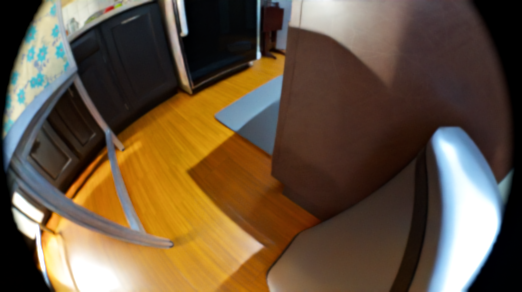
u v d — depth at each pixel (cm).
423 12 5.1
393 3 7.7
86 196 50.5
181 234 51.2
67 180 47.6
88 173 62.2
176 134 89.7
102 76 53.7
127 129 93.3
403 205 8.3
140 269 35.2
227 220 57.4
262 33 174.5
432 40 6.5
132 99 82.2
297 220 57.6
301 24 19.2
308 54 22.2
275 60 176.9
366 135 23.4
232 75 144.4
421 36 7.6
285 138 40.6
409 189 8.5
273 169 56.3
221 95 118.7
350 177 32.0
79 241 28.0
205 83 121.9
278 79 135.0
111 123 74.0
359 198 33.4
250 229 55.2
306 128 33.3
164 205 59.0
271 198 64.6
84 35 27.6
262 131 89.4
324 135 30.8
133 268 34.2
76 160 51.9
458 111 7.2
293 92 29.7
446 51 5.4
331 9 14.5
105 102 63.8
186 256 44.9
